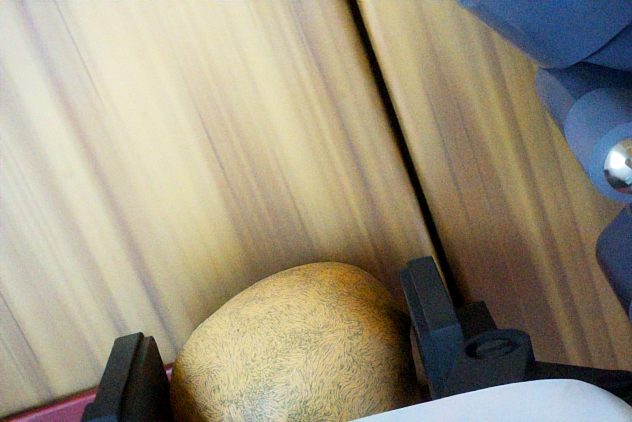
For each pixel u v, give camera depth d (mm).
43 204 243
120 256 248
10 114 234
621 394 172
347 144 240
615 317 259
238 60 232
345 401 207
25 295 251
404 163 245
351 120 238
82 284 251
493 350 190
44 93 233
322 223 247
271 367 210
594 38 189
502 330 193
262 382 209
